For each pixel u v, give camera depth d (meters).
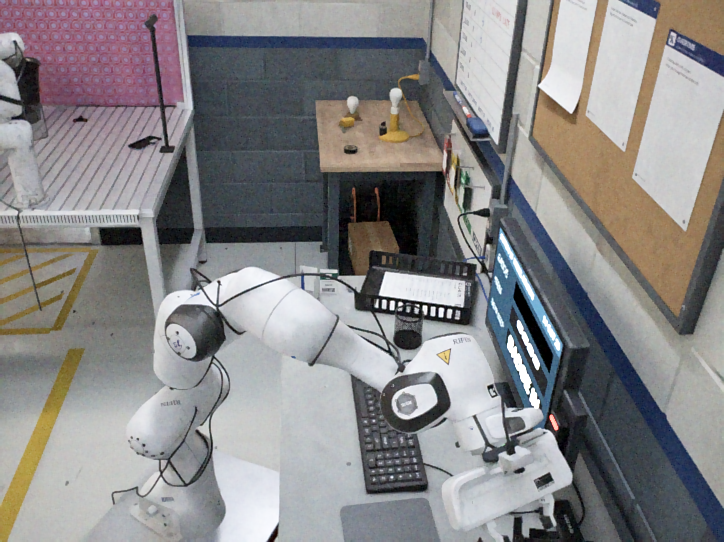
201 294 1.214
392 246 3.544
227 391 1.537
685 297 1.161
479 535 1.423
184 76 3.485
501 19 2.187
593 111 1.516
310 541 1.399
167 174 2.920
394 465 1.551
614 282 1.487
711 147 1.084
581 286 1.662
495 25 2.254
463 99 2.676
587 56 1.544
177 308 1.191
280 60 3.698
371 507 1.469
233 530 1.608
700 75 1.110
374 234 3.645
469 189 2.644
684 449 1.225
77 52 3.447
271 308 1.123
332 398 1.757
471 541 1.410
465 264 2.218
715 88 1.071
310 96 3.814
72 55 3.451
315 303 1.145
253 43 3.640
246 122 3.860
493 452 1.599
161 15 3.381
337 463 1.575
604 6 1.454
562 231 1.777
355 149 3.164
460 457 1.601
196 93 3.752
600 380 1.567
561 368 1.307
